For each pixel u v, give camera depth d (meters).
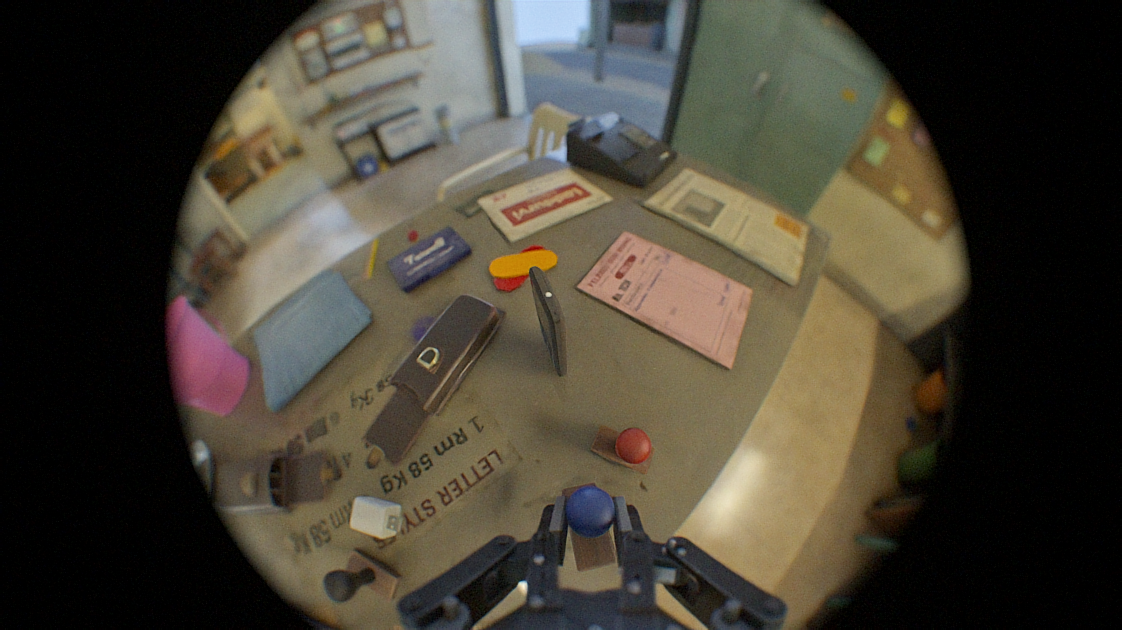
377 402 0.260
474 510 0.207
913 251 0.934
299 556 0.157
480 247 0.395
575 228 0.417
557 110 0.860
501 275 0.345
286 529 0.170
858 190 1.067
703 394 0.266
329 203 2.103
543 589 0.068
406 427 0.240
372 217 1.889
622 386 0.273
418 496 0.210
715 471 0.222
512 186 0.495
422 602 0.059
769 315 0.321
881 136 0.787
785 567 0.671
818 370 1.132
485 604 0.075
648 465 0.213
